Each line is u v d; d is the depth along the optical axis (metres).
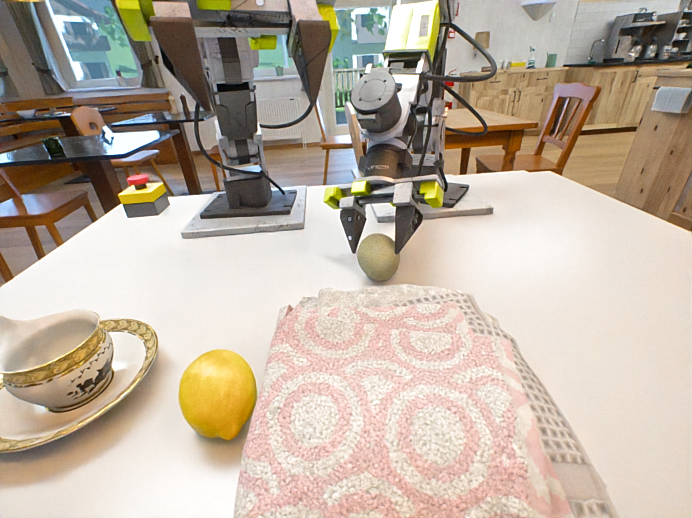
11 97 4.050
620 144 4.163
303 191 0.768
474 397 0.229
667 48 4.328
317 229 0.617
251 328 0.387
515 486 0.196
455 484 0.197
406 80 0.436
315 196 0.777
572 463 0.221
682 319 0.362
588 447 0.250
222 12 0.249
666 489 0.224
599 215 0.604
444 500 0.194
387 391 0.237
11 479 0.252
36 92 4.407
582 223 0.579
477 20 4.425
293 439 0.219
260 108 4.633
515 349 0.308
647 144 2.347
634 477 0.231
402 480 0.198
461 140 1.680
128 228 0.669
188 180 3.047
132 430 0.282
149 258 0.552
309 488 0.199
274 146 4.986
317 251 0.542
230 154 0.602
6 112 4.000
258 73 4.618
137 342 0.352
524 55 4.677
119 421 0.291
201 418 0.245
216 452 0.262
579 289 0.418
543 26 4.523
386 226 0.612
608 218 0.591
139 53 4.208
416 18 0.477
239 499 0.208
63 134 4.285
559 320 0.371
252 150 0.612
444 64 0.585
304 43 0.254
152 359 0.316
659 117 2.248
